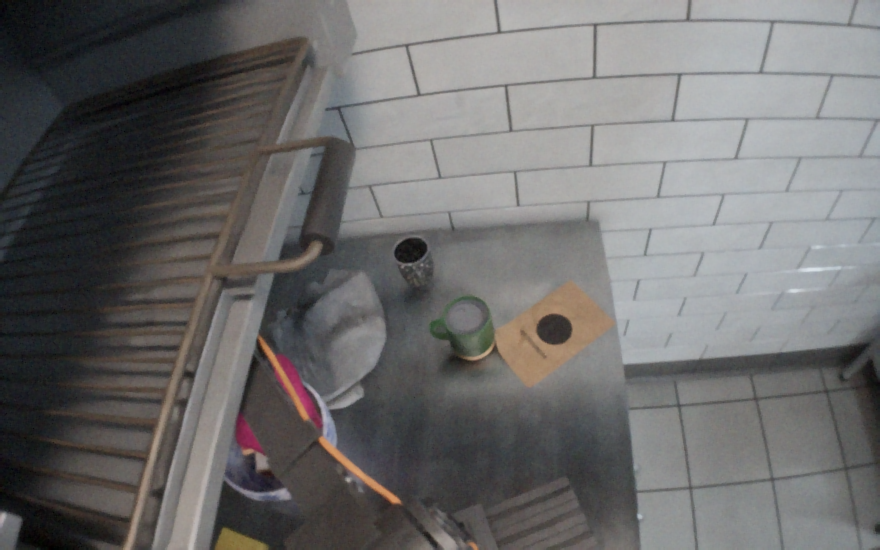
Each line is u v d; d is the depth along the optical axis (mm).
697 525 1403
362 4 715
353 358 967
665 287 1269
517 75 803
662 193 993
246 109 509
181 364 282
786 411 1524
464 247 1099
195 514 270
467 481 813
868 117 744
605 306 944
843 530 1241
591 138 900
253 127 408
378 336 993
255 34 500
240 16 481
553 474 788
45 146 553
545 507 724
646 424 1638
